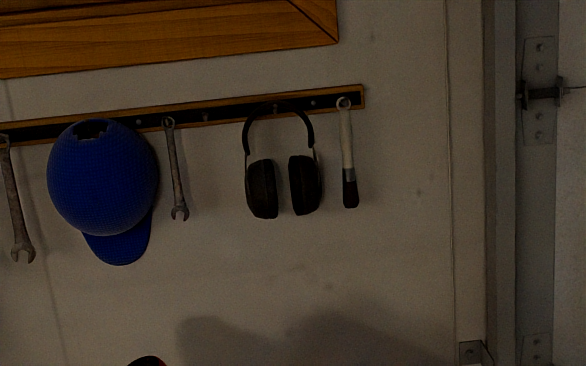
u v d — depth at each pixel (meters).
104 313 1.299
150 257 1.274
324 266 1.308
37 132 1.168
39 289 1.274
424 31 1.194
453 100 1.234
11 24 1.132
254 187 1.153
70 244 1.254
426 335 1.369
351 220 1.285
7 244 1.244
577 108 1.199
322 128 1.230
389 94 1.221
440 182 1.277
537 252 1.272
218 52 1.157
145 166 1.151
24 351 1.308
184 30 1.142
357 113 1.227
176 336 1.325
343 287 1.324
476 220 1.306
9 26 1.119
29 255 1.184
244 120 1.195
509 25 1.110
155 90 1.186
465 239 1.315
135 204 1.142
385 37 1.192
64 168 1.105
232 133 1.219
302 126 1.226
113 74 1.173
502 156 1.174
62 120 1.169
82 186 1.100
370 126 1.236
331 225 1.285
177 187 1.176
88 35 1.132
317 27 1.158
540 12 1.144
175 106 1.178
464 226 1.307
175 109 1.179
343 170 1.192
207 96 1.196
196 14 1.136
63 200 1.119
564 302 1.309
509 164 1.180
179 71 1.180
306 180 1.155
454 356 1.380
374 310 1.343
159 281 1.289
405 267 1.322
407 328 1.361
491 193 1.217
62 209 1.132
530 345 1.327
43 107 1.179
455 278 1.338
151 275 1.284
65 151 1.112
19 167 1.206
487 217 1.254
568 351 1.341
